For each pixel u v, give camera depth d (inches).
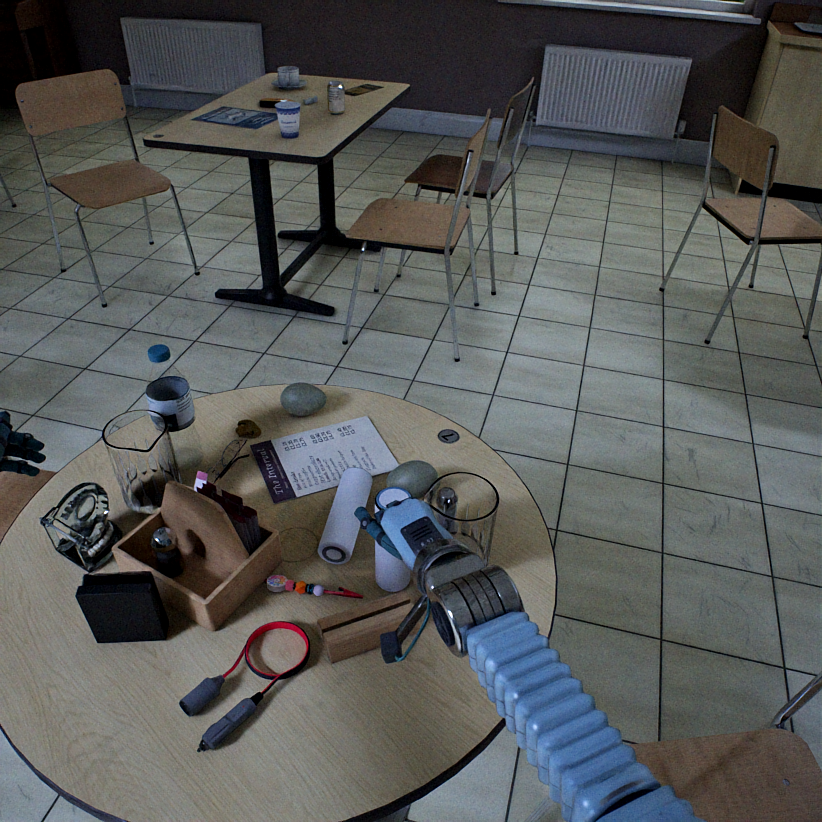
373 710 31.80
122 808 28.17
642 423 95.23
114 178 115.49
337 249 135.44
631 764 18.22
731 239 143.71
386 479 43.64
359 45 186.16
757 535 79.62
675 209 155.60
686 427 94.75
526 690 20.61
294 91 116.71
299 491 42.50
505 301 120.70
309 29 187.03
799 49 142.27
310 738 30.71
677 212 154.25
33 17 189.30
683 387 102.01
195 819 27.93
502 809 55.99
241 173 167.61
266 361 105.08
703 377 104.14
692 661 66.80
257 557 35.79
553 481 86.01
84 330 111.16
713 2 162.09
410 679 33.06
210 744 29.68
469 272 128.91
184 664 33.40
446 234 99.63
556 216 150.47
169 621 35.27
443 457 45.33
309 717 31.48
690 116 174.42
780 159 156.60
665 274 130.25
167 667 33.25
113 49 205.59
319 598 36.58
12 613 35.37
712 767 41.26
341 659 33.63
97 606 32.17
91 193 110.12
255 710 31.67
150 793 28.67
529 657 21.47
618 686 64.67
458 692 32.58
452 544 26.69
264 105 108.24
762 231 103.58
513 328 113.80
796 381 103.93
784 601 72.43
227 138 96.15
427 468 41.22
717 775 40.89
